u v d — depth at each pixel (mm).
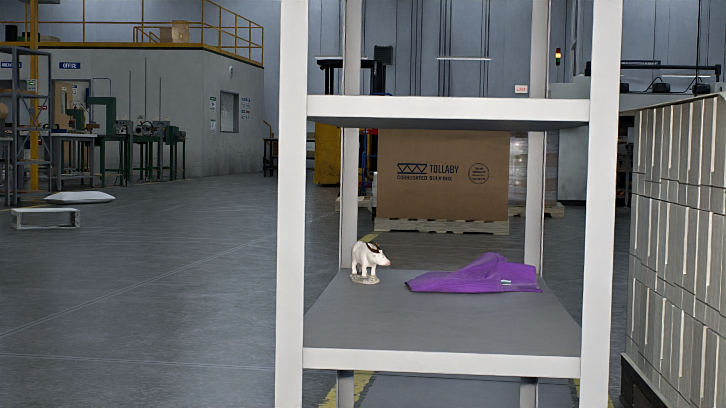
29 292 5065
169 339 3942
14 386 3147
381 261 2017
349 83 2264
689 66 14924
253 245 7605
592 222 1344
